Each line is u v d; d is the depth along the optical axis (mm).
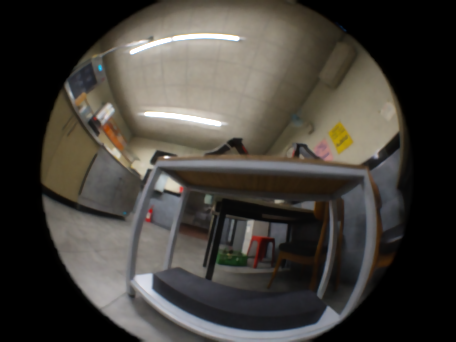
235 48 892
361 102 297
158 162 433
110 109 650
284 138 2147
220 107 2077
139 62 878
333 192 374
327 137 942
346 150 644
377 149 240
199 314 129
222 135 2855
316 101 1096
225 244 2477
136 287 149
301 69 902
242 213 765
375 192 130
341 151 716
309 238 879
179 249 1208
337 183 300
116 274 181
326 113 920
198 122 2559
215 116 2321
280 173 287
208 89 1708
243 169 311
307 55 609
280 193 489
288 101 1568
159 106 2126
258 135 2589
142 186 2653
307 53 575
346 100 511
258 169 294
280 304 144
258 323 83
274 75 1203
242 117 2217
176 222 543
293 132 1805
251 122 2283
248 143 2932
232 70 1293
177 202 2719
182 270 356
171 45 752
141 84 1439
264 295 222
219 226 584
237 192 552
